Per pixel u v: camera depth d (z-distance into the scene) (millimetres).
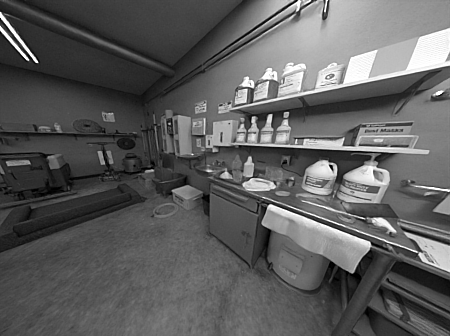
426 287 487
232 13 1112
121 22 1239
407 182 616
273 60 952
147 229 1315
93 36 1287
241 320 662
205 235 1243
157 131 2964
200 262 970
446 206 523
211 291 787
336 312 698
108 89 2873
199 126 1664
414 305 517
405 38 562
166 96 2304
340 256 433
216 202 1054
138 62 1636
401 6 554
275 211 579
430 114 554
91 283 822
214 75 1394
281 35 887
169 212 1622
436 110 543
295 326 643
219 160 1600
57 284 814
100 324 642
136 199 1818
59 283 819
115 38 1439
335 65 594
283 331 626
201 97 1619
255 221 794
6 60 1881
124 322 650
